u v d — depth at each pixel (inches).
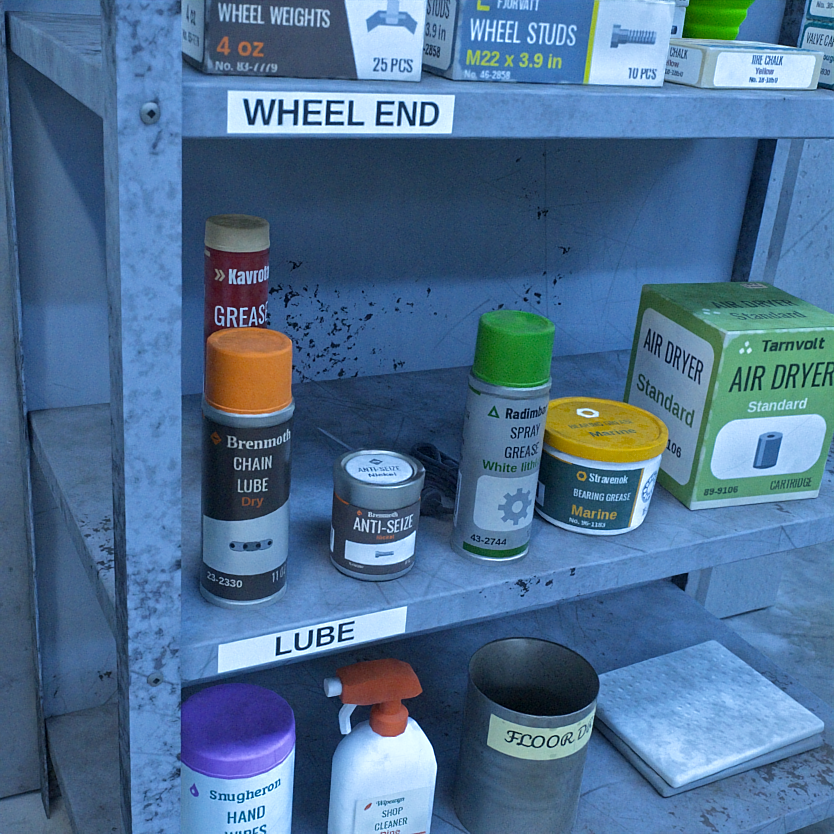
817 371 40.04
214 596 32.54
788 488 41.82
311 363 49.20
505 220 50.90
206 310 37.77
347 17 26.89
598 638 59.34
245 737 37.17
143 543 28.44
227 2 25.77
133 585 28.78
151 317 26.22
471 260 50.90
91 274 43.28
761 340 38.65
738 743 50.23
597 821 46.74
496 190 50.07
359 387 49.27
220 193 44.36
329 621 32.53
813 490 42.28
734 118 32.14
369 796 39.72
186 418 44.68
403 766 39.75
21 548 46.83
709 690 53.74
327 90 26.32
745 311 40.54
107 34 24.13
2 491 45.49
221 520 31.41
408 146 47.28
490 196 50.05
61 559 47.38
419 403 48.11
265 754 36.53
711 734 50.66
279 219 45.92
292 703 52.29
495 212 50.50
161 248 25.69
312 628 32.32
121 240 25.20
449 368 52.40
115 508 28.96
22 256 41.84
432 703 53.13
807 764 51.21
